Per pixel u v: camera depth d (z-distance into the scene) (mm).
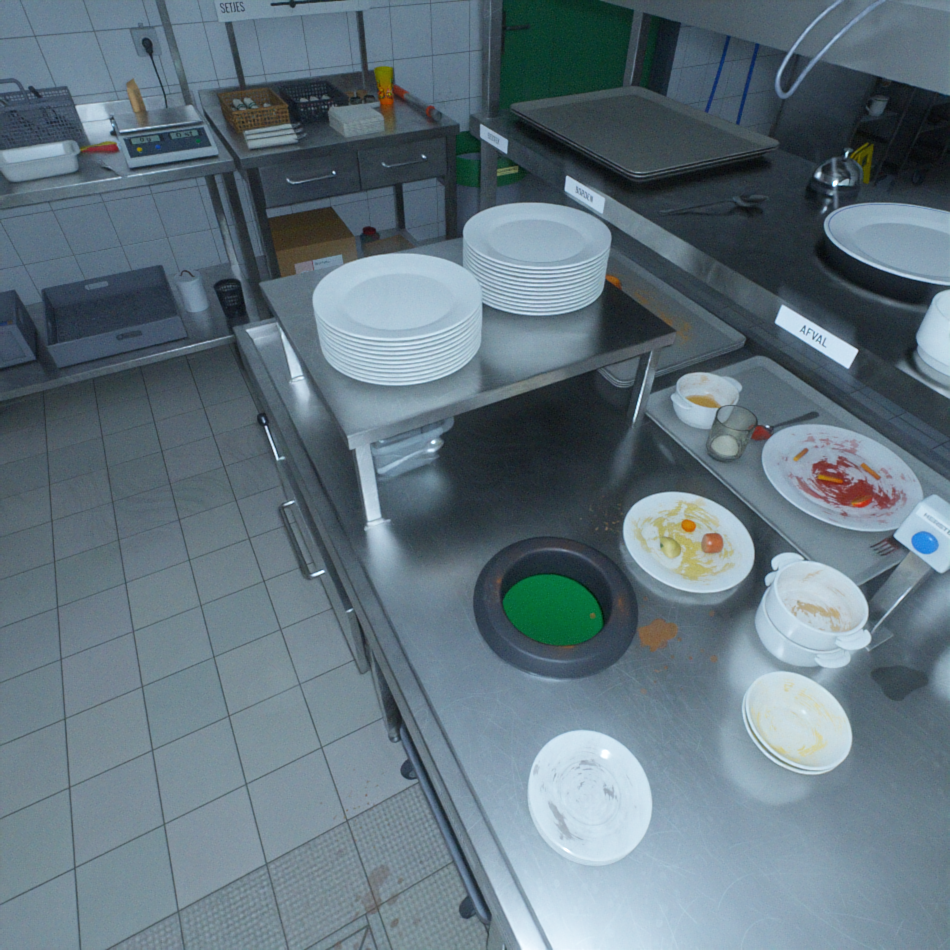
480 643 907
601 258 1082
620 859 704
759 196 1051
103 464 2394
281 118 2432
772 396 1311
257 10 2421
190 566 2064
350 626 1274
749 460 1173
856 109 3600
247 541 2137
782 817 747
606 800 735
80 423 2562
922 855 720
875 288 854
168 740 1662
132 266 2921
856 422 1240
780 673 814
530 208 1216
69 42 2328
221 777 1597
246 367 1459
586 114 1356
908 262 891
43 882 1434
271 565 2066
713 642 911
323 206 3159
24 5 2212
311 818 1532
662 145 1220
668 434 1233
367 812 1542
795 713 811
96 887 1427
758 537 1050
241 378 2785
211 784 1585
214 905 1405
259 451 2452
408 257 1081
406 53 2888
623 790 743
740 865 712
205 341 2600
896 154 4134
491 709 838
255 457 2428
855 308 816
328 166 2377
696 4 667
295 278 1226
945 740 813
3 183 2029
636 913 679
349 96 2664
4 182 2035
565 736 780
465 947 1355
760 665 886
